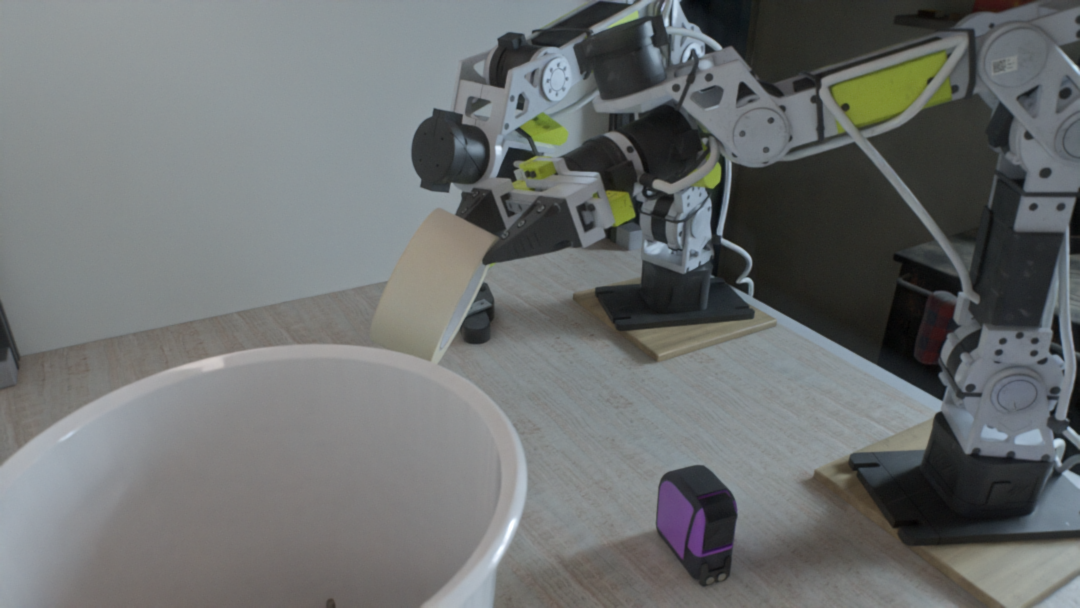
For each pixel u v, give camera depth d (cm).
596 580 68.0
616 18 77.2
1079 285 147.2
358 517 56.2
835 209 241.8
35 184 93.8
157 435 48.3
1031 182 59.7
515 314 113.8
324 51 104.4
